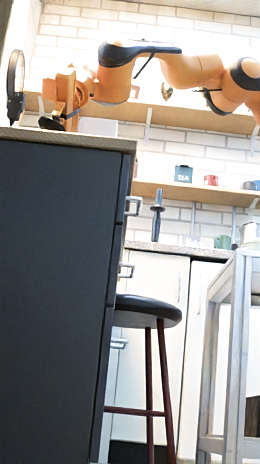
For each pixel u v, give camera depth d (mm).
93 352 1180
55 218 1258
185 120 3252
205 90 1789
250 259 1481
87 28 3504
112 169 1297
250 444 1352
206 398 1762
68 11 3530
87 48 3461
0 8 1352
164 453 2361
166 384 1673
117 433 2328
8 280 1214
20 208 1260
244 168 3282
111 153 1308
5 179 1278
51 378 1160
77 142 1301
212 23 3556
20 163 1291
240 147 3318
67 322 1195
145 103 3122
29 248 1236
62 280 1219
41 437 1127
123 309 1681
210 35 3529
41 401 1147
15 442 1121
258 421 1433
